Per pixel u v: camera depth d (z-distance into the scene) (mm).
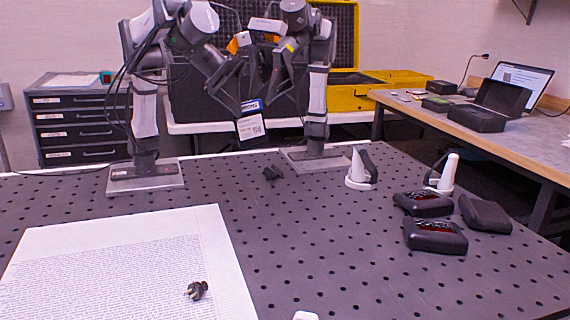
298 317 641
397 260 847
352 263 830
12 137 2270
